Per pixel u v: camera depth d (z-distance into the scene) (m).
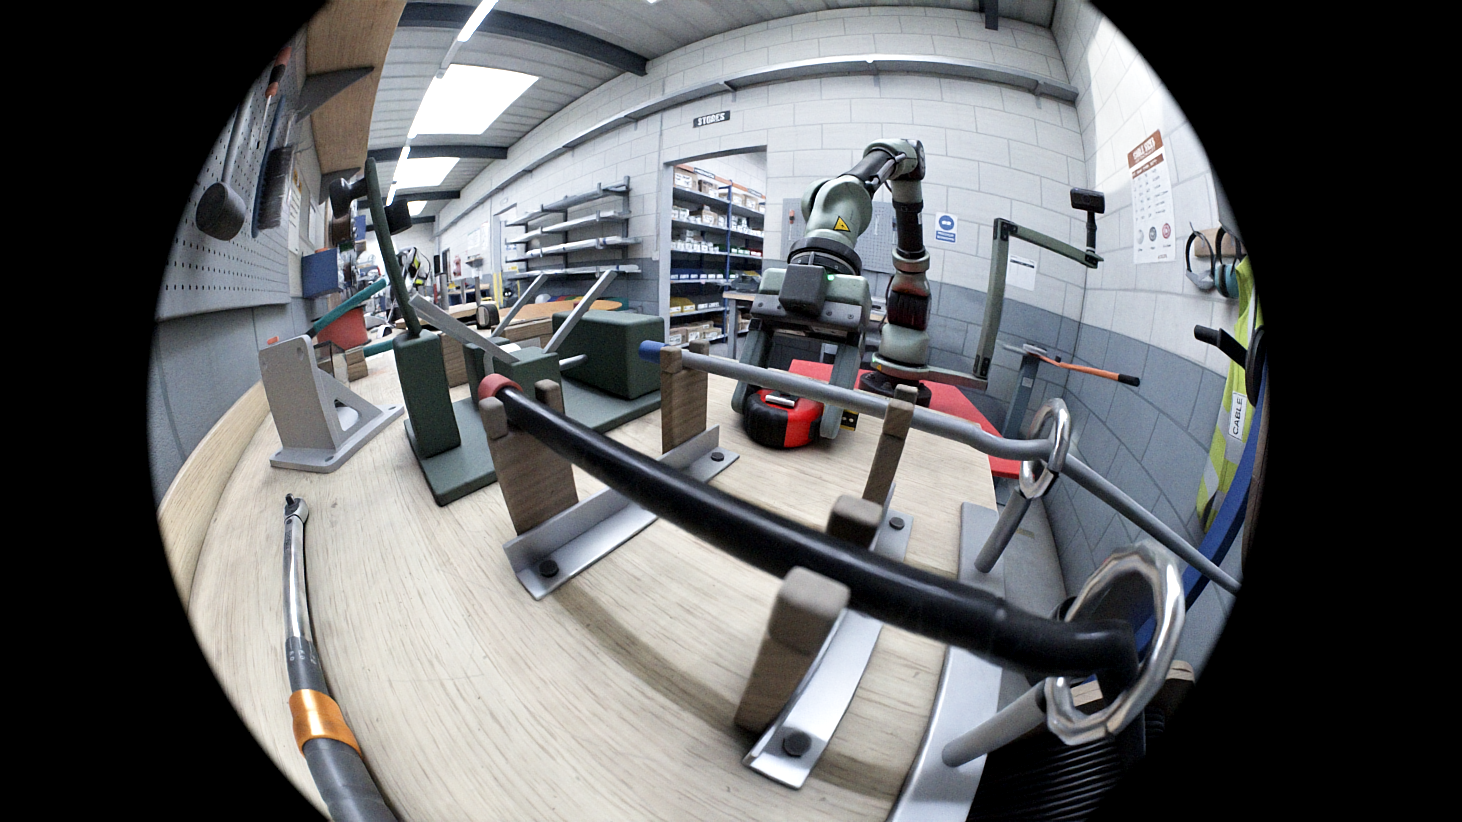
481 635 0.104
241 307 0.159
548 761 0.063
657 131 2.630
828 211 0.272
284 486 0.139
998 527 0.125
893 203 0.475
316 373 0.166
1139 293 0.592
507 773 0.054
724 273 4.456
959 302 1.786
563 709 0.084
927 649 0.104
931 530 0.175
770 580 0.150
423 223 7.862
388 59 0.896
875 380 0.698
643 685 0.099
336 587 0.093
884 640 0.113
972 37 0.831
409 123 2.218
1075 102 0.604
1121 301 0.759
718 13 1.552
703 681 0.102
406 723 0.054
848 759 0.067
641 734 0.080
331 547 0.114
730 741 0.079
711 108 2.250
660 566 0.157
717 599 0.140
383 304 2.212
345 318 0.619
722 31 1.823
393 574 0.117
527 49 1.713
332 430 0.188
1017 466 0.448
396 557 0.128
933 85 1.251
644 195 2.980
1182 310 0.305
